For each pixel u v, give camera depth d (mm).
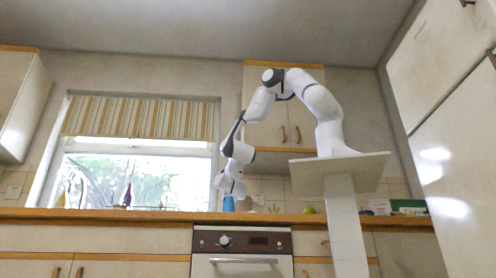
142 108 2622
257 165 2275
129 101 2649
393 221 1609
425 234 1633
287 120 2236
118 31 2645
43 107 2473
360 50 2828
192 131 2550
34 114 2357
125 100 2651
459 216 1023
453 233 1046
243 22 2577
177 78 2756
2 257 1414
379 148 2572
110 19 2548
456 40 1069
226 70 2849
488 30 941
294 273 1485
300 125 2224
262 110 1684
